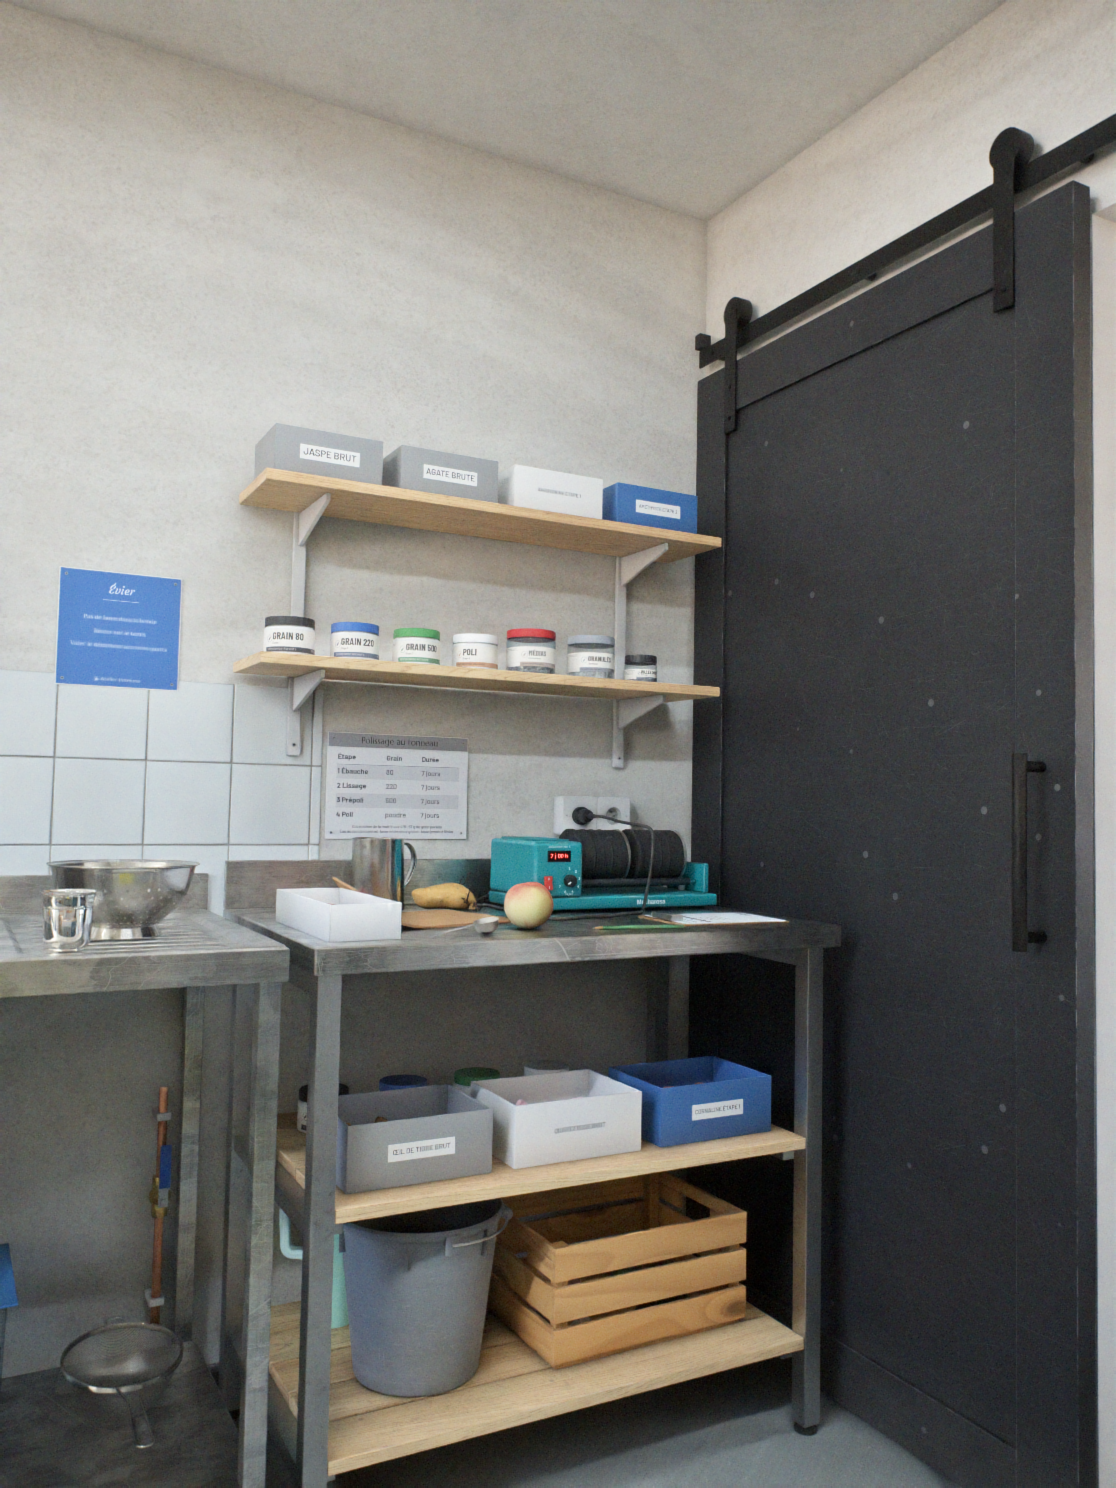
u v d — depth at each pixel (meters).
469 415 2.427
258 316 2.222
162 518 2.122
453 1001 2.360
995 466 1.890
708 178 2.554
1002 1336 1.803
